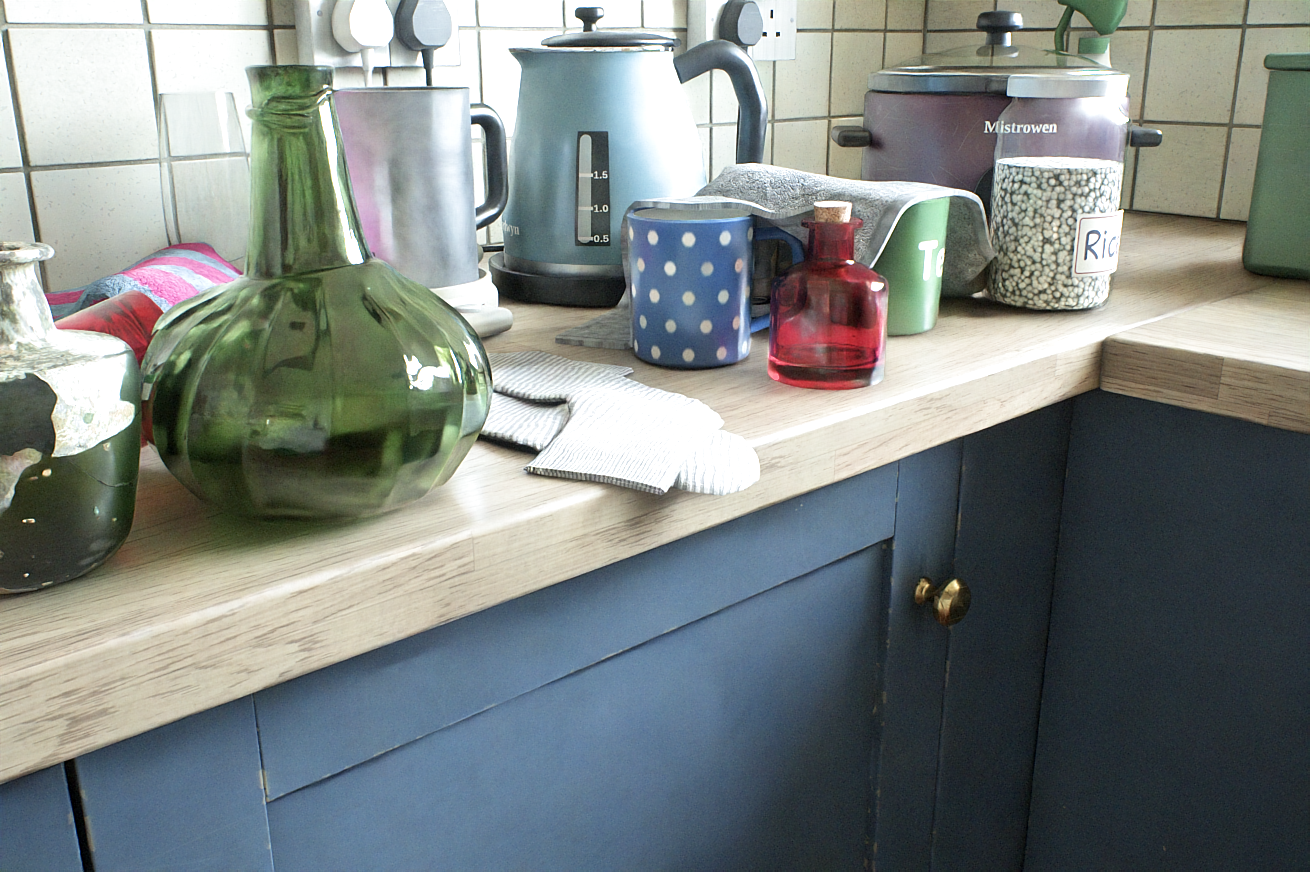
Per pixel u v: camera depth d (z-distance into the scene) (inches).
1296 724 32.16
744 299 29.10
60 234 36.71
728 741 28.42
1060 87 32.81
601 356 30.47
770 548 27.33
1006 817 38.62
